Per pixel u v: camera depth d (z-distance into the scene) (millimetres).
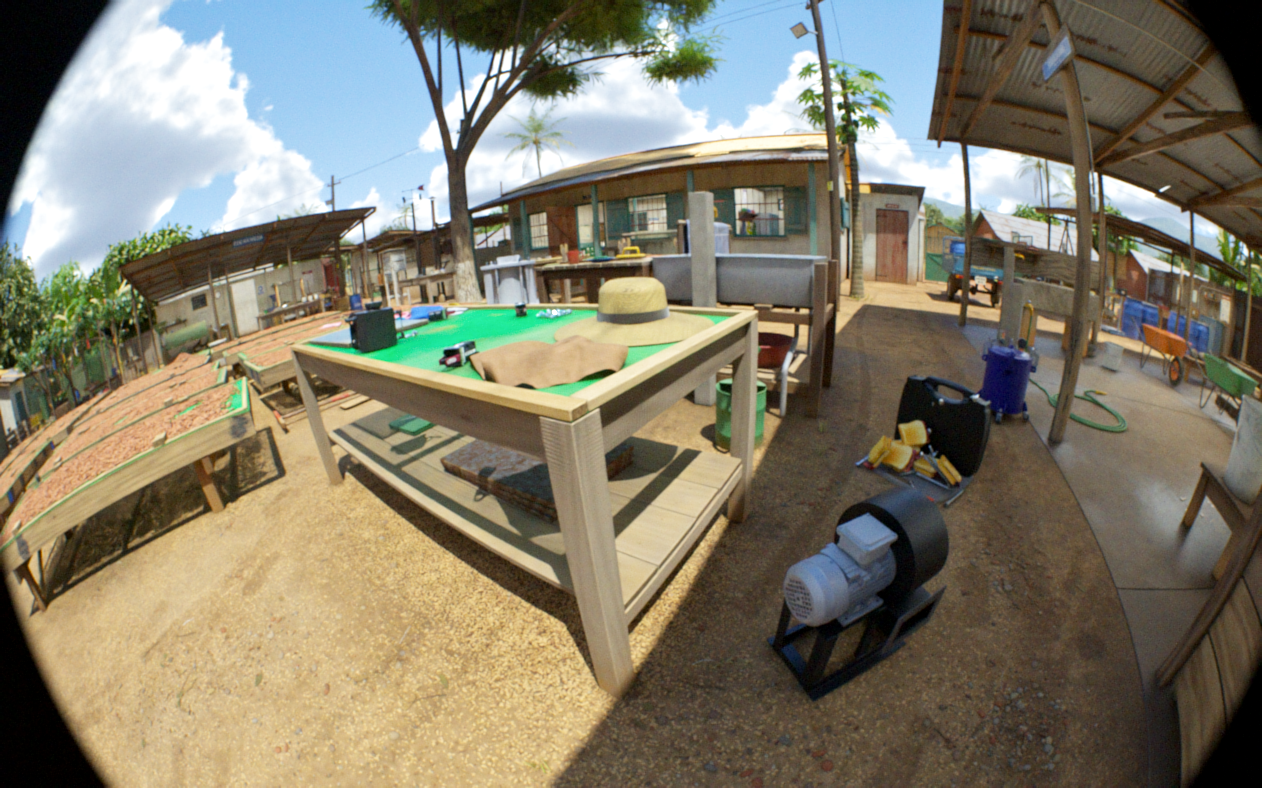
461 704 715
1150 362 2772
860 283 6482
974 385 2403
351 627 874
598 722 701
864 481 1504
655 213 13955
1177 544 570
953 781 406
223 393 1645
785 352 2296
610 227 9095
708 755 615
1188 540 536
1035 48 1476
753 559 1176
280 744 450
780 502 1439
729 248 5428
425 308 1709
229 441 1298
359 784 446
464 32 6758
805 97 5740
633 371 654
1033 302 3212
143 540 890
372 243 17208
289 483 1599
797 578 686
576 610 1023
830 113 4287
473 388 620
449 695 733
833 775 520
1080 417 1694
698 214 1988
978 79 2368
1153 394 1855
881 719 613
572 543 616
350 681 704
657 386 741
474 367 808
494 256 11941
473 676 796
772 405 2298
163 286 5967
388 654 815
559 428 539
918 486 1417
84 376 5194
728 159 6037
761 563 1156
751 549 1220
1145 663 329
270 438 2132
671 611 1010
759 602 1012
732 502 1343
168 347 5145
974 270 5895
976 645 707
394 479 1208
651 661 860
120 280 8223
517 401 567
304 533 1248
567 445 541
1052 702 447
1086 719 341
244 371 4582
